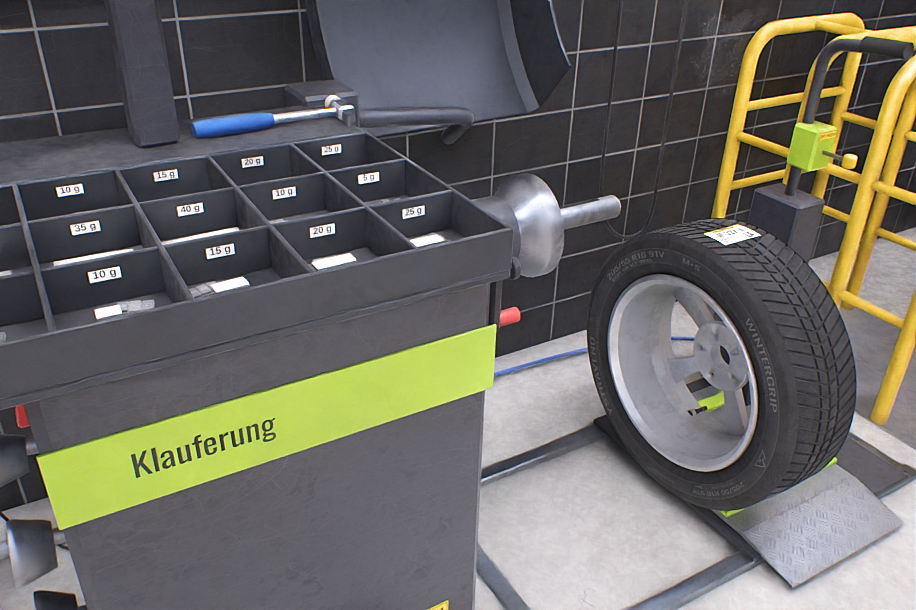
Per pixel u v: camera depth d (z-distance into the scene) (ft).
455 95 5.478
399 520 3.620
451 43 5.521
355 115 4.405
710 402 6.920
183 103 5.282
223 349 2.529
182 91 5.245
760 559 5.562
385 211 3.118
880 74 9.017
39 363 2.246
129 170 3.392
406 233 3.216
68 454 2.623
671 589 5.341
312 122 4.004
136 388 2.653
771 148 7.370
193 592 3.183
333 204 3.369
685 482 5.729
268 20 5.322
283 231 2.931
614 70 6.741
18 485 5.903
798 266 5.035
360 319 2.998
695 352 5.998
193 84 5.260
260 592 3.374
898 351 6.703
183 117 5.322
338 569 3.559
